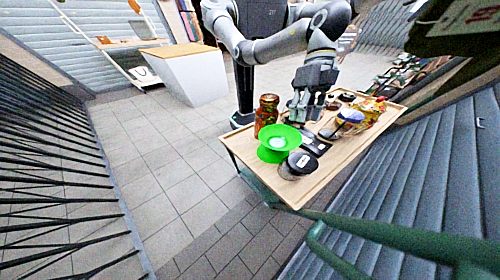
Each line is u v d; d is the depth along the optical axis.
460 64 0.938
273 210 0.919
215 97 1.990
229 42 0.438
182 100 1.921
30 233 0.804
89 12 1.516
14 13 1.270
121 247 0.764
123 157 1.221
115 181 1.048
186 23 2.188
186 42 2.266
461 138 0.577
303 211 0.263
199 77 1.573
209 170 1.138
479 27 0.107
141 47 2.007
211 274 0.693
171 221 0.862
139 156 1.233
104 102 1.915
